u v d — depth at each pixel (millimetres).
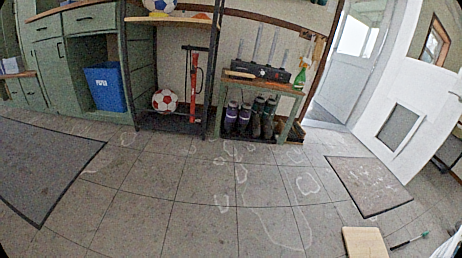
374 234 489
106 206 488
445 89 510
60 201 409
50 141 649
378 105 1220
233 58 1129
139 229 458
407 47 808
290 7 893
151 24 794
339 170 949
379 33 1128
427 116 685
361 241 468
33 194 353
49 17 437
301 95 880
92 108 935
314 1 779
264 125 1191
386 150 1078
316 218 615
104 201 503
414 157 779
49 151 586
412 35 725
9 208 227
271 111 1164
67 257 255
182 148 922
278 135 1257
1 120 562
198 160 859
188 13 915
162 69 1152
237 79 840
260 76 980
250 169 865
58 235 297
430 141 647
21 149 490
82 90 813
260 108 1148
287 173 877
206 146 981
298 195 737
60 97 762
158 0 585
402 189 795
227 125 1116
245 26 987
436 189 781
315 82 1227
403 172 862
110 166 671
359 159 1111
